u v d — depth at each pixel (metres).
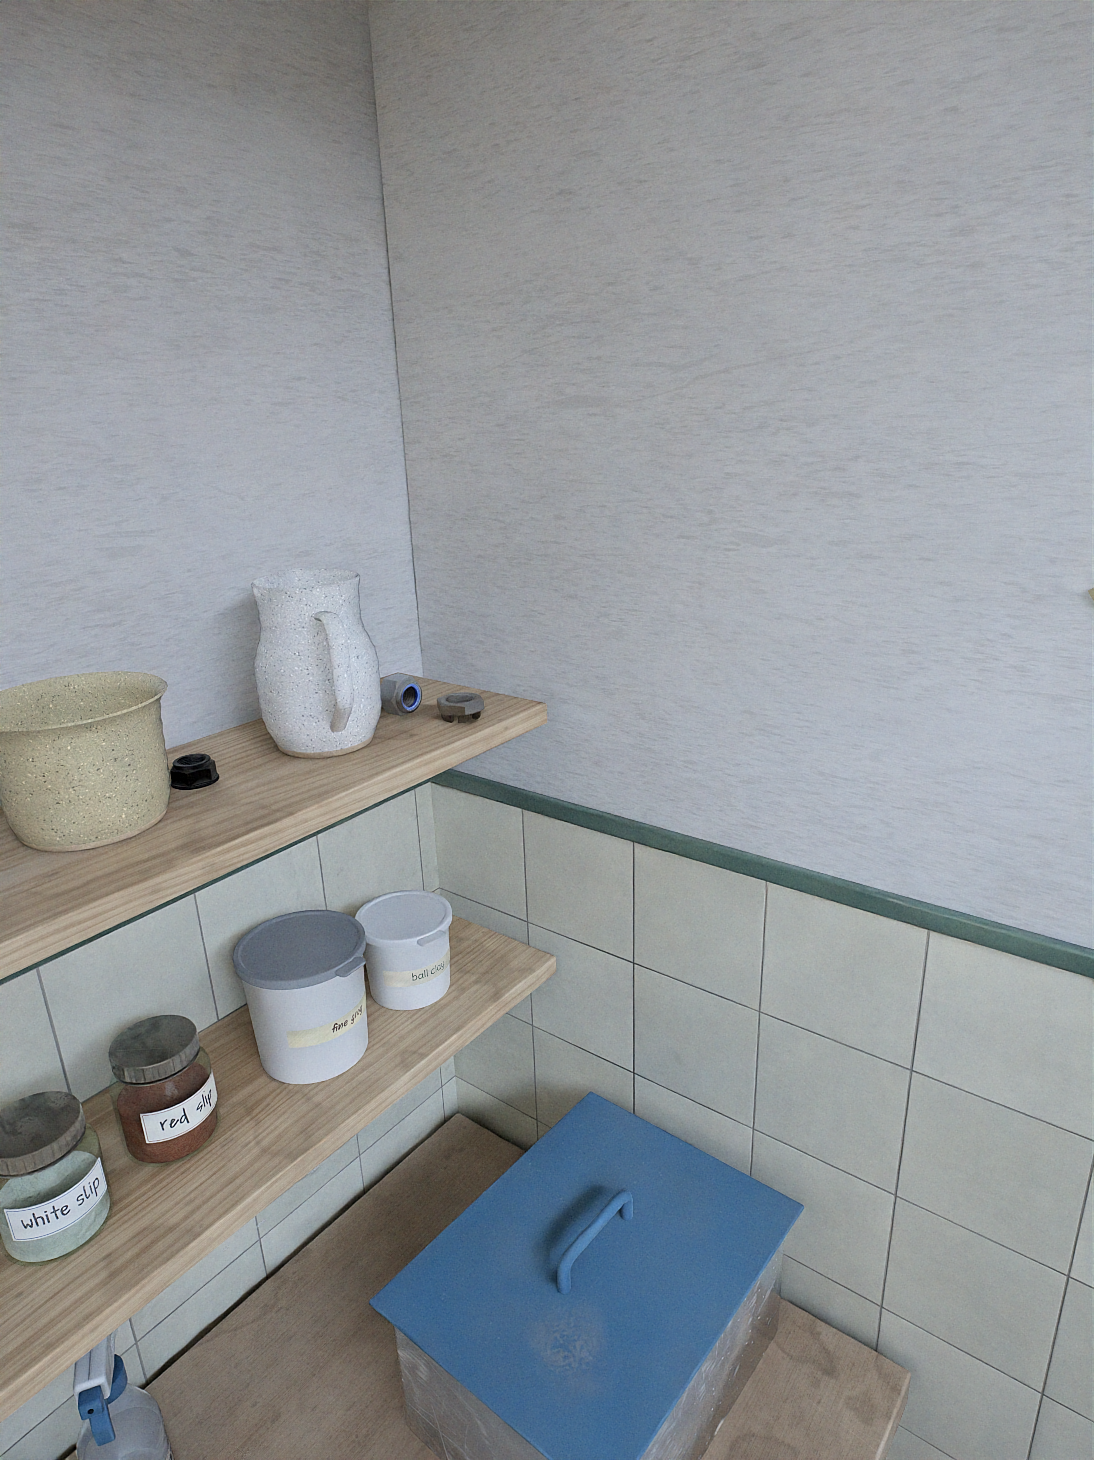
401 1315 0.816
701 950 0.948
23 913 0.568
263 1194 0.739
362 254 0.919
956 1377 0.909
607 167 0.771
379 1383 0.924
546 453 0.894
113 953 0.832
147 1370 0.949
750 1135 0.981
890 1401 0.891
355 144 0.889
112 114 0.710
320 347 0.899
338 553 0.963
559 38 0.764
